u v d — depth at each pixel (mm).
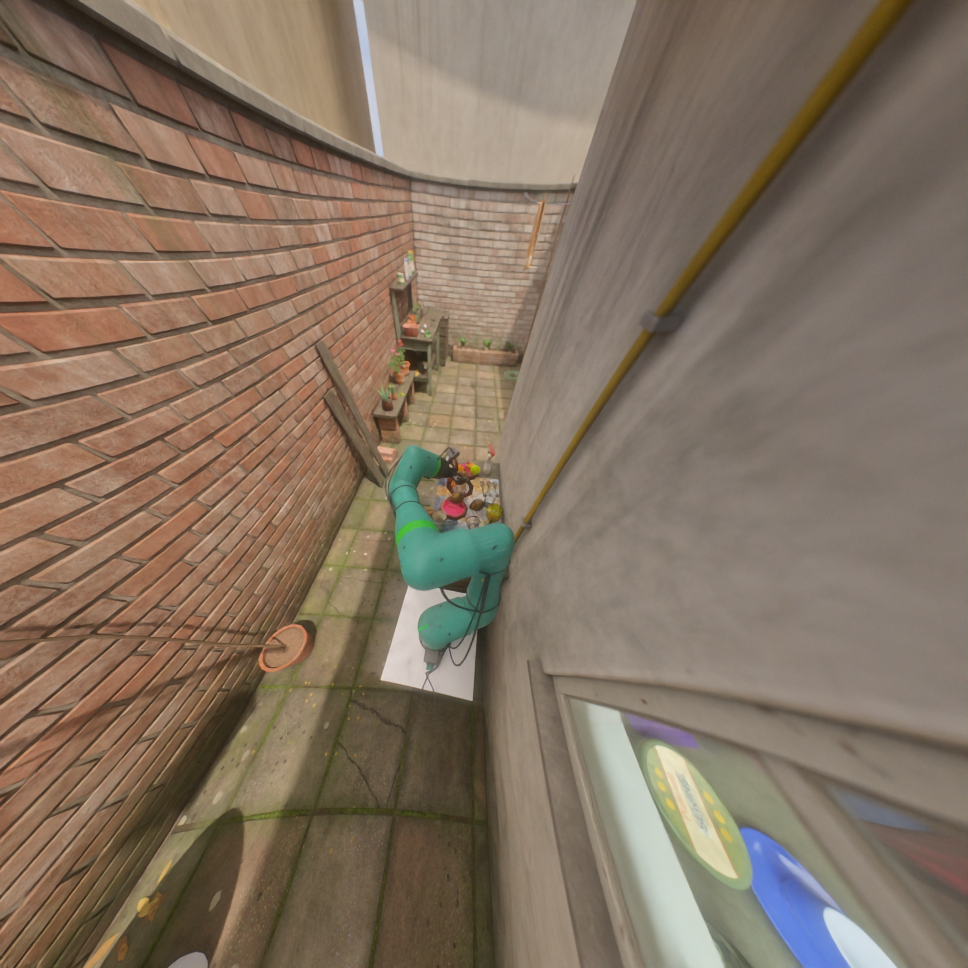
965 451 192
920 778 214
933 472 197
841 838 250
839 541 218
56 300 749
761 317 286
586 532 511
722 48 440
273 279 1319
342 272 1934
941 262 216
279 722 1365
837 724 235
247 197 1222
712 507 288
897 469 205
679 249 403
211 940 1093
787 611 237
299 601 1690
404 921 1096
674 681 321
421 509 634
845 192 266
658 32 612
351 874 1136
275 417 1320
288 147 1479
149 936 1109
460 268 4202
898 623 201
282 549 1470
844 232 257
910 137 248
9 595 714
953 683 191
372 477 2631
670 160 473
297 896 1118
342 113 4247
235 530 1155
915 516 199
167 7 2238
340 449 2043
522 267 4150
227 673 1243
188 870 1161
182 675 1064
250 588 1277
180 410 935
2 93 748
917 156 242
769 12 390
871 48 271
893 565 202
